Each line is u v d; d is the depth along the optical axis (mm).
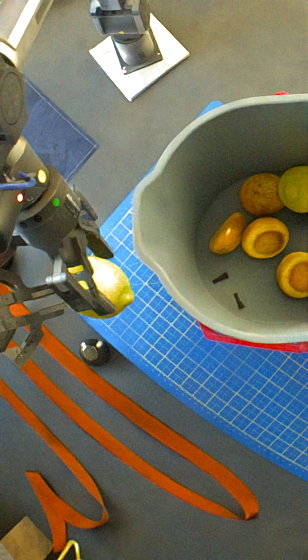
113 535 603
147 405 739
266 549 613
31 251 832
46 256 830
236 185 885
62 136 915
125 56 931
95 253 588
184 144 649
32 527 586
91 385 744
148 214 625
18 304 790
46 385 734
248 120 697
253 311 805
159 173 623
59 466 661
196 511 650
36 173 444
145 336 785
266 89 962
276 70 977
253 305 809
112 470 675
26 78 959
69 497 630
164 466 691
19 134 404
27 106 936
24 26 432
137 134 922
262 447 715
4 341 448
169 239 676
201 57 984
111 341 777
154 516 635
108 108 940
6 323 457
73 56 980
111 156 905
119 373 759
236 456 709
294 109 682
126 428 718
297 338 552
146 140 919
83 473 660
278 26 1014
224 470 694
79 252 495
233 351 782
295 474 694
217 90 959
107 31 849
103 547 591
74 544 583
